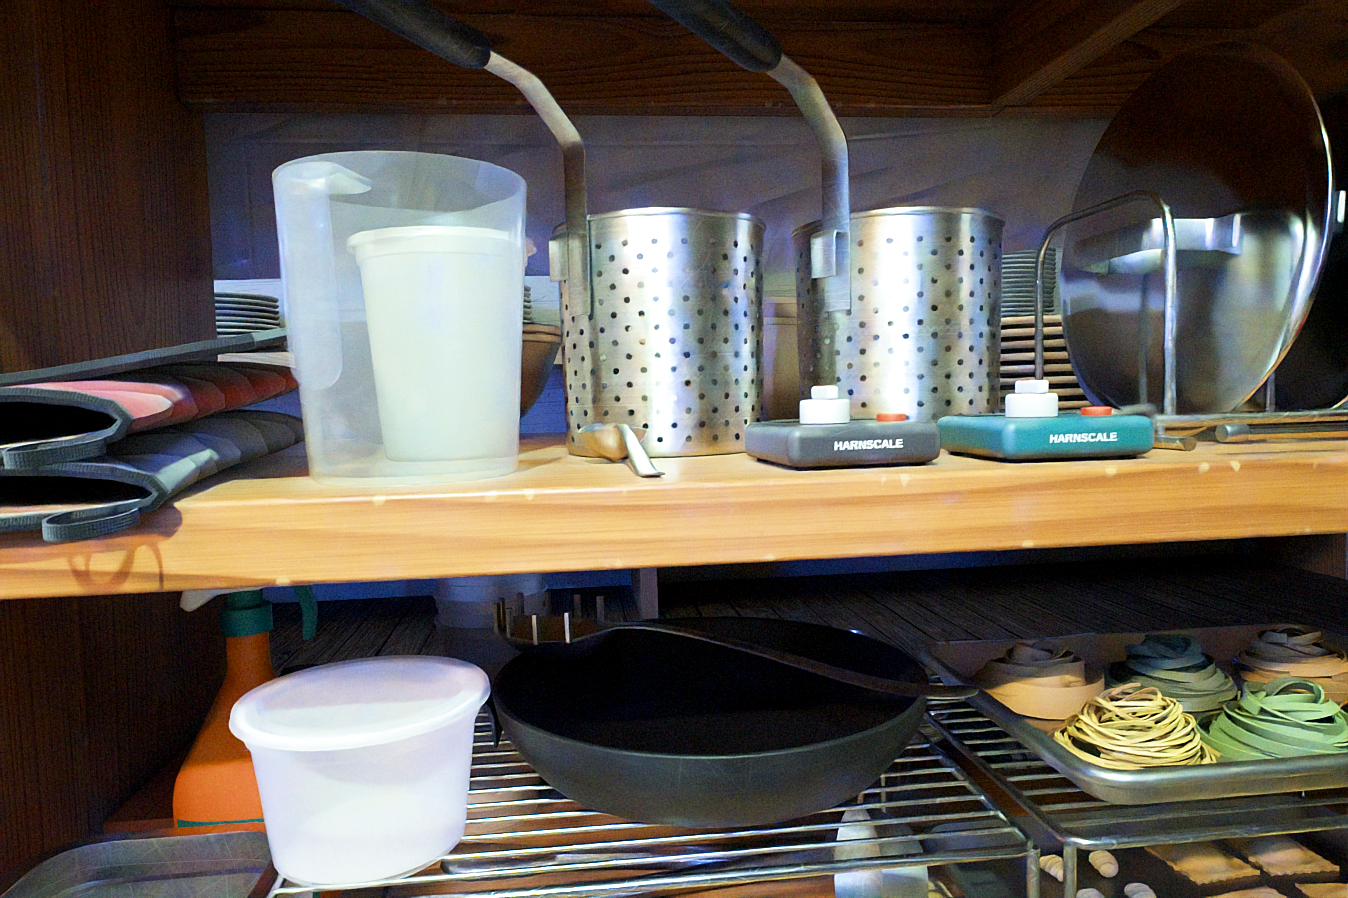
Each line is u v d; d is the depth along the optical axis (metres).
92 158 0.697
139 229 0.771
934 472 0.407
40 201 0.625
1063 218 0.601
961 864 0.668
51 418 0.471
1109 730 0.502
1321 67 0.530
